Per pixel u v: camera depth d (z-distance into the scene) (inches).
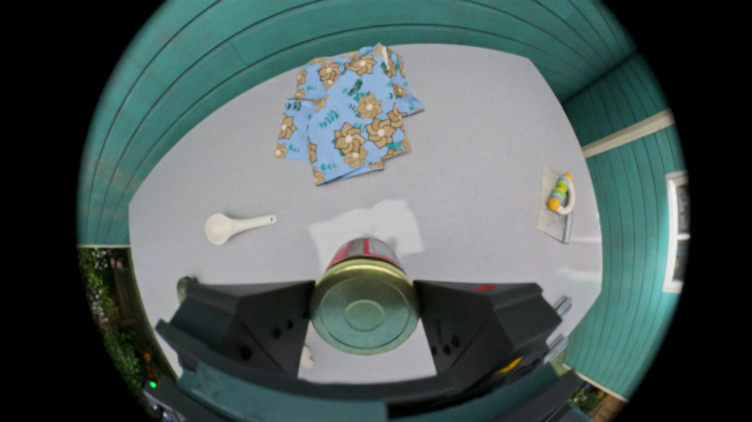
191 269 8.72
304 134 9.66
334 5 9.13
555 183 10.82
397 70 10.01
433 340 3.27
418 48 11.20
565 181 9.98
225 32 6.35
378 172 10.12
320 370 8.94
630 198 16.24
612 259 24.02
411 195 10.14
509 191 10.62
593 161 27.04
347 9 10.04
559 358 40.27
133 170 9.06
